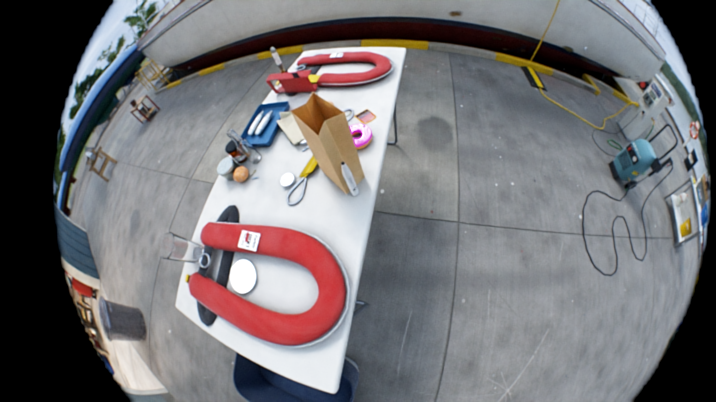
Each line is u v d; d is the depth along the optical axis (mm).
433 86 1877
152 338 811
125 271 1101
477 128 1588
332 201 555
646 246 879
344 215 534
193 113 2186
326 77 776
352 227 517
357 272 466
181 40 1987
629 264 882
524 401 640
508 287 1021
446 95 1802
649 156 793
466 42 2316
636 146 930
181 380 679
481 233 1193
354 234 509
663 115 1904
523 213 1224
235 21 1897
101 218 1508
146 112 2529
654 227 933
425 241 1201
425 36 2337
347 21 2105
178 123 2152
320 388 333
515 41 1947
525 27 1635
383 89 768
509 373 769
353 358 910
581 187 1264
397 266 1145
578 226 1125
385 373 861
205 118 2049
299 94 802
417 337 949
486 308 983
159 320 920
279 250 457
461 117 1655
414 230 1238
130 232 1341
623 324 664
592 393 455
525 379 724
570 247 1068
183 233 1313
